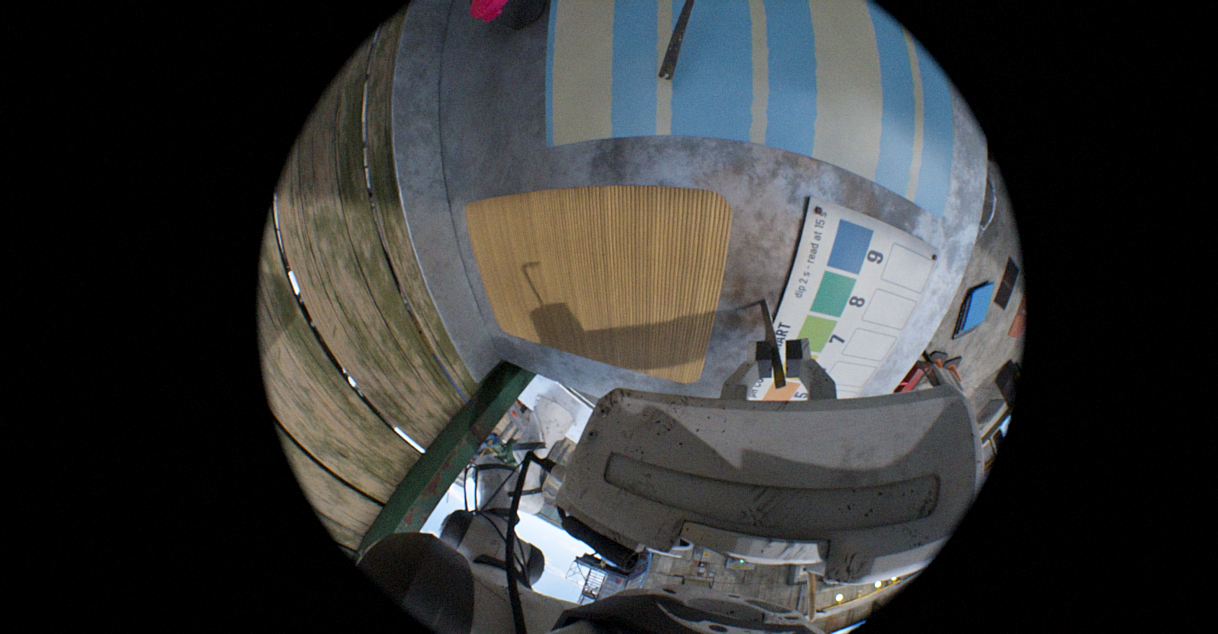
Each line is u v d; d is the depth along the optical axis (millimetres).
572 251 203
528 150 163
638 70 107
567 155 158
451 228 242
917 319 119
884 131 69
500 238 223
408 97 102
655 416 106
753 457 70
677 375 245
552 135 150
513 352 352
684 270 180
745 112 106
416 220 186
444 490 241
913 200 81
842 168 100
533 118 145
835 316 152
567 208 181
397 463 196
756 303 177
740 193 138
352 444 121
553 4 72
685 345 219
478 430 346
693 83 104
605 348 258
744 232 152
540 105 137
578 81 119
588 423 118
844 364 169
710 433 87
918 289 106
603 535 73
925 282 99
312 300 86
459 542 173
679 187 147
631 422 108
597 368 290
